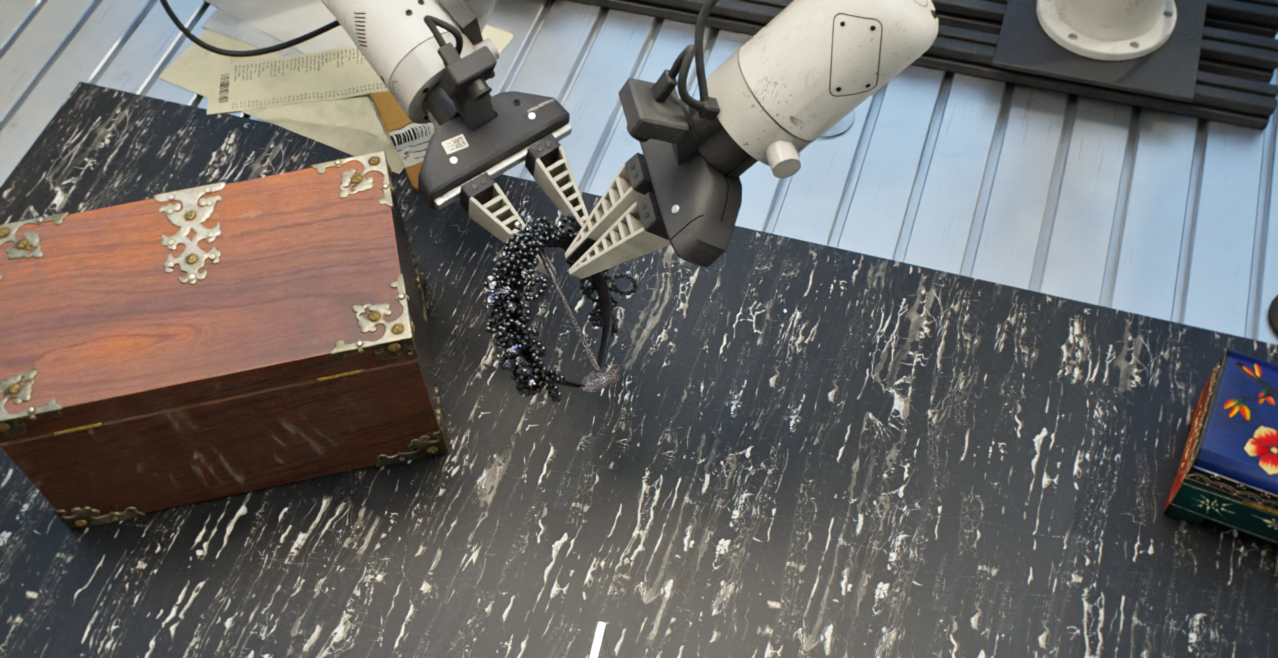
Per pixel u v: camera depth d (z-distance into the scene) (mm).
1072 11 1241
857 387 1102
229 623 1019
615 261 937
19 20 1418
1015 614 985
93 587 1042
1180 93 1213
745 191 1227
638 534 1040
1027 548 1014
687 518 1045
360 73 1335
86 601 1036
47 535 1070
